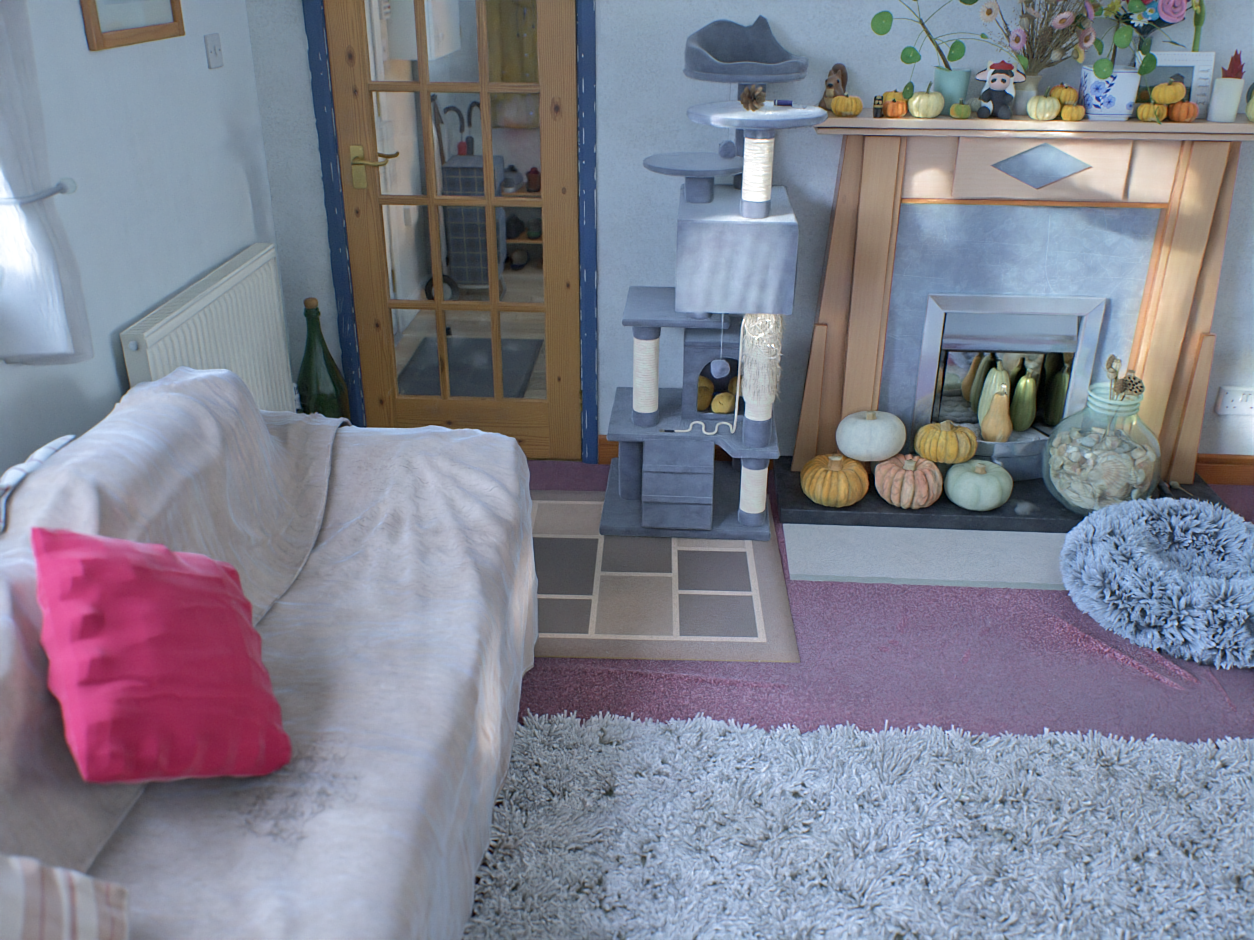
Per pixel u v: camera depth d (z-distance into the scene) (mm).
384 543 2330
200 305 2814
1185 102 3033
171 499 1943
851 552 3252
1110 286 3358
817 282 3487
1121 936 1963
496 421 3764
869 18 3153
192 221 2950
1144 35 3066
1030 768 2372
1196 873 2095
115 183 2553
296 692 1942
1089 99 3034
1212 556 3037
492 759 2120
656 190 3398
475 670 2053
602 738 2457
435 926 1722
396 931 1512
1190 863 2126
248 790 1720
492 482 2432
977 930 1967
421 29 3247
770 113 2751
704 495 3269
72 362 2198
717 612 2940
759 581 3086
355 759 1791
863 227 3265
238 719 1687
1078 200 3217
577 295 3557
